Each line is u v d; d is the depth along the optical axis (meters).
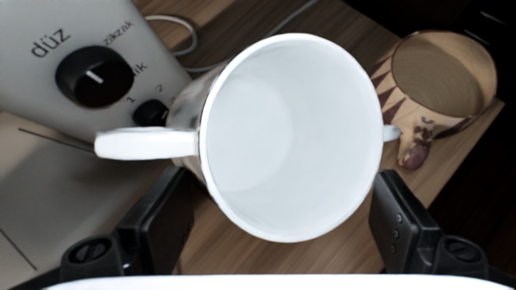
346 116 0.138
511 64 1.166
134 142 0.082
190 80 0.277
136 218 0.083
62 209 0.262
